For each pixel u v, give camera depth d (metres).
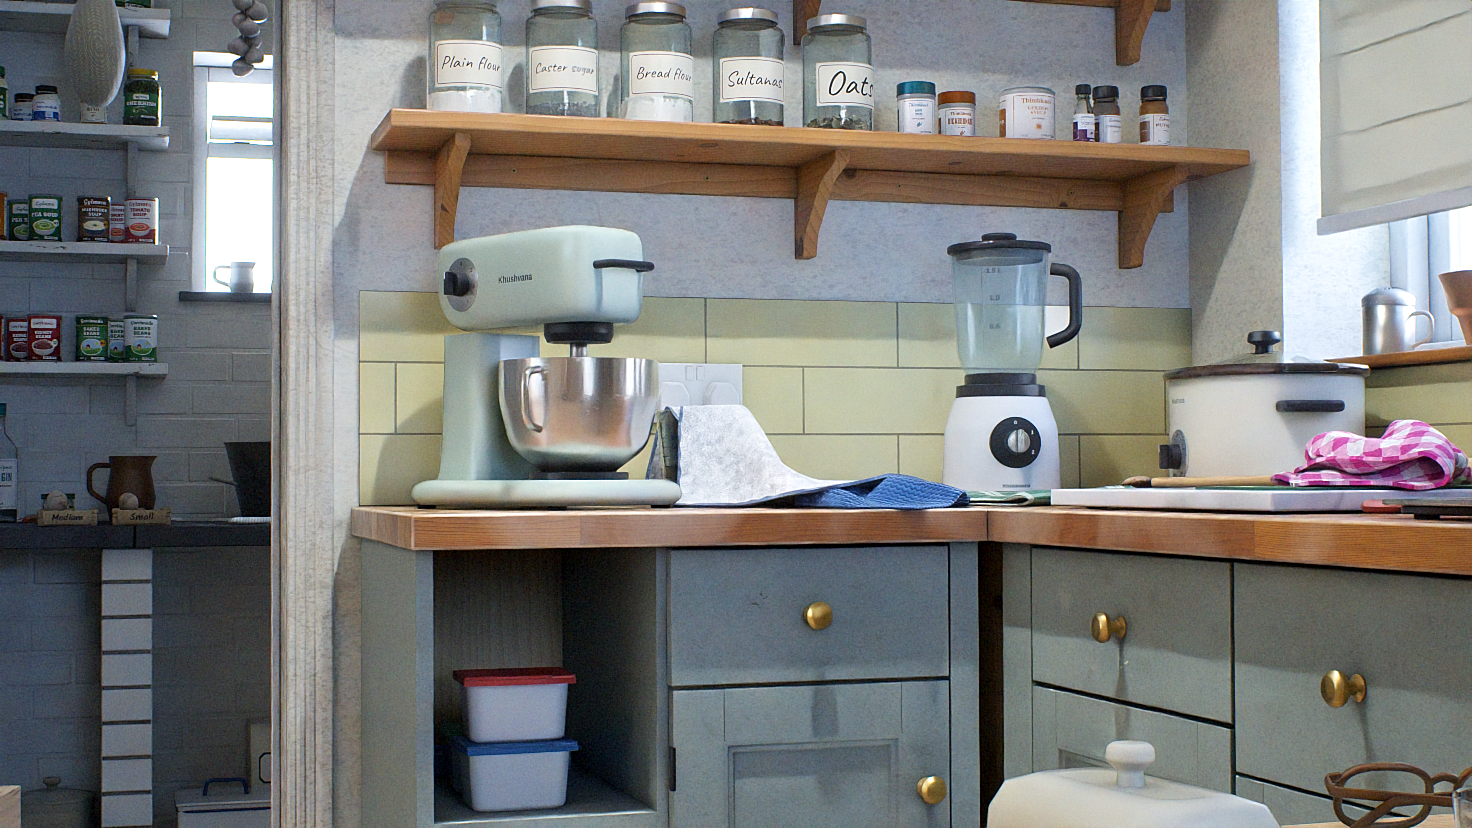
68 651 4.698
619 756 2.525
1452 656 1.632
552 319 2.488
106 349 4.568
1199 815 0.882
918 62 3.071
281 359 2.852
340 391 2.800
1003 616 2.460
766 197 2.986
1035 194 3.103
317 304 2.779
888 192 3.032
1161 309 3.172
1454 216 2.923
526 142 2.760
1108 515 2.138
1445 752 1.639
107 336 4.573
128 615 4.249
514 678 2.356
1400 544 1.650
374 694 2.631
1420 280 2.955
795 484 2.500
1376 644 1.731
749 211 2.984
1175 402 2.657
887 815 2.422
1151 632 2.109
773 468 2.523
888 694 2.418
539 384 2.442
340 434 2.798
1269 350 2.650
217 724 4.791
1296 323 2.943
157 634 4.756
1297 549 1.795
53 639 4.688
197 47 4.827
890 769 2.422
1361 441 2.102
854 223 3.032
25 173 4.704
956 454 2.829
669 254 2.946
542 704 2.370
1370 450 2.085
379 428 2.807
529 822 2.306
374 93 2.827
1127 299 3.163
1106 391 3.140
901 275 3.052
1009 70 3.116
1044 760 2.350
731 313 2.964
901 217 3.055
